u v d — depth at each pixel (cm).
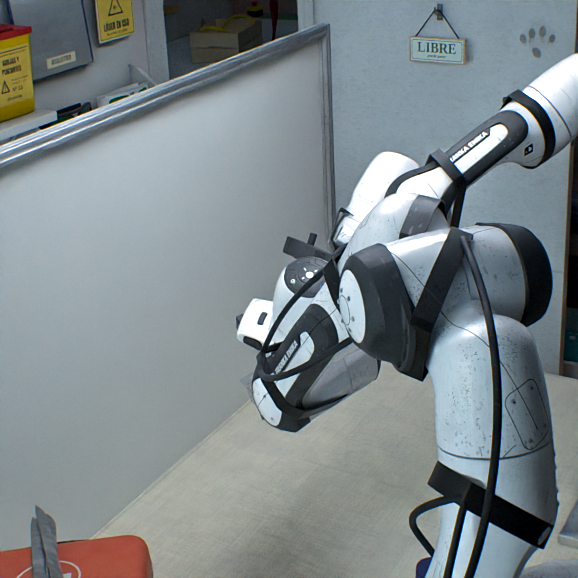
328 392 138.7
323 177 238.6
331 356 125.1
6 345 159.2
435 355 100.1
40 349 165.8
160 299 191.5
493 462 86.5
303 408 136.6
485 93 313.0
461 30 310.6
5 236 155.8
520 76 305.5
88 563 136.3
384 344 101.1
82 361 175.1
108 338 180.1
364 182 173.2
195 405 206.6
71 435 175.3
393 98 329.8
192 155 193.8
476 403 96.0
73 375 173.6
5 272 156.8
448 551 100.5
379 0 321.6
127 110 173.3
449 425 98.2
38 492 170.2
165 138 186.0
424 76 321.7
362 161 343.2
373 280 100.6
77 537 180.6
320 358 116.3
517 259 104.1
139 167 180.8
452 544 96.1
